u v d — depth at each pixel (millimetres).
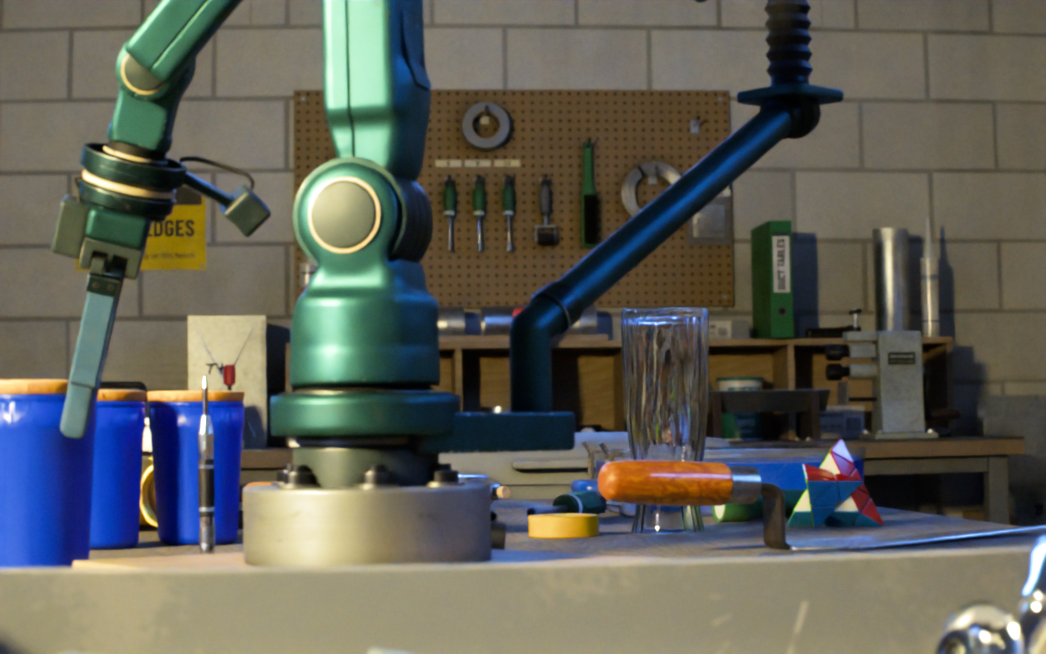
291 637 846
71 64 5507
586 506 2078
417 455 1194
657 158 5637
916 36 5751
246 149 5541
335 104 1203
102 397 1640
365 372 1180
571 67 5646
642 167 5600
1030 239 5752
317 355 1188
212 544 1560
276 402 1198
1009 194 5752
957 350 5710
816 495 1848
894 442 4900
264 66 5560
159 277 5497
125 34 5525
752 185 5677
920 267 5548
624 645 862
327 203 1195
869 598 876
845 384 5025
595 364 5568
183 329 5496
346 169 1199
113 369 5470
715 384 5598
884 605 877
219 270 5515
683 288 5623
